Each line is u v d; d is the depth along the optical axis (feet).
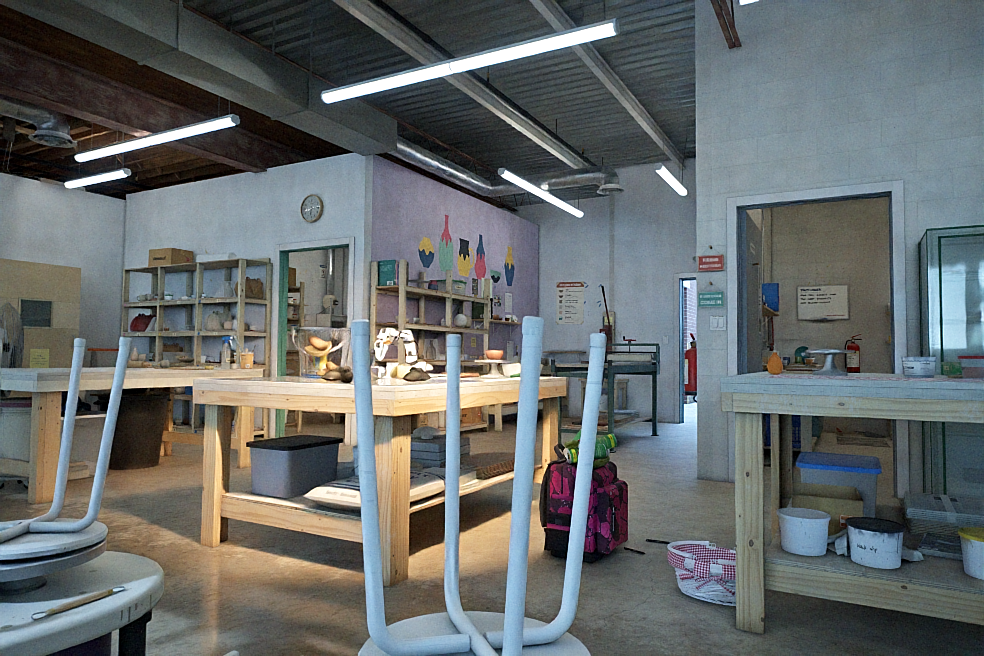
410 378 9.698
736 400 7.311
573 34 13.339
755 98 16.215
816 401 6.924
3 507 12.706
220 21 18.698
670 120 26.224
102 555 5.298
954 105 14.220
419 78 15.289
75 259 26.820
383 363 22.749
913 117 14.578
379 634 2.672
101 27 13.320
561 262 33.829
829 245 27.865
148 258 27.760
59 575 4.812
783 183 15.815
